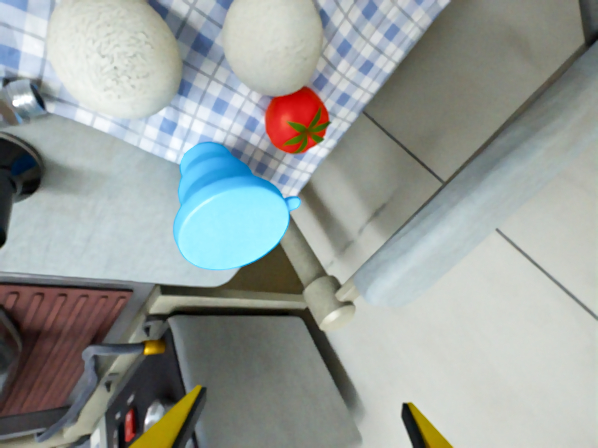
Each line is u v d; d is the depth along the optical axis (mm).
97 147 260
